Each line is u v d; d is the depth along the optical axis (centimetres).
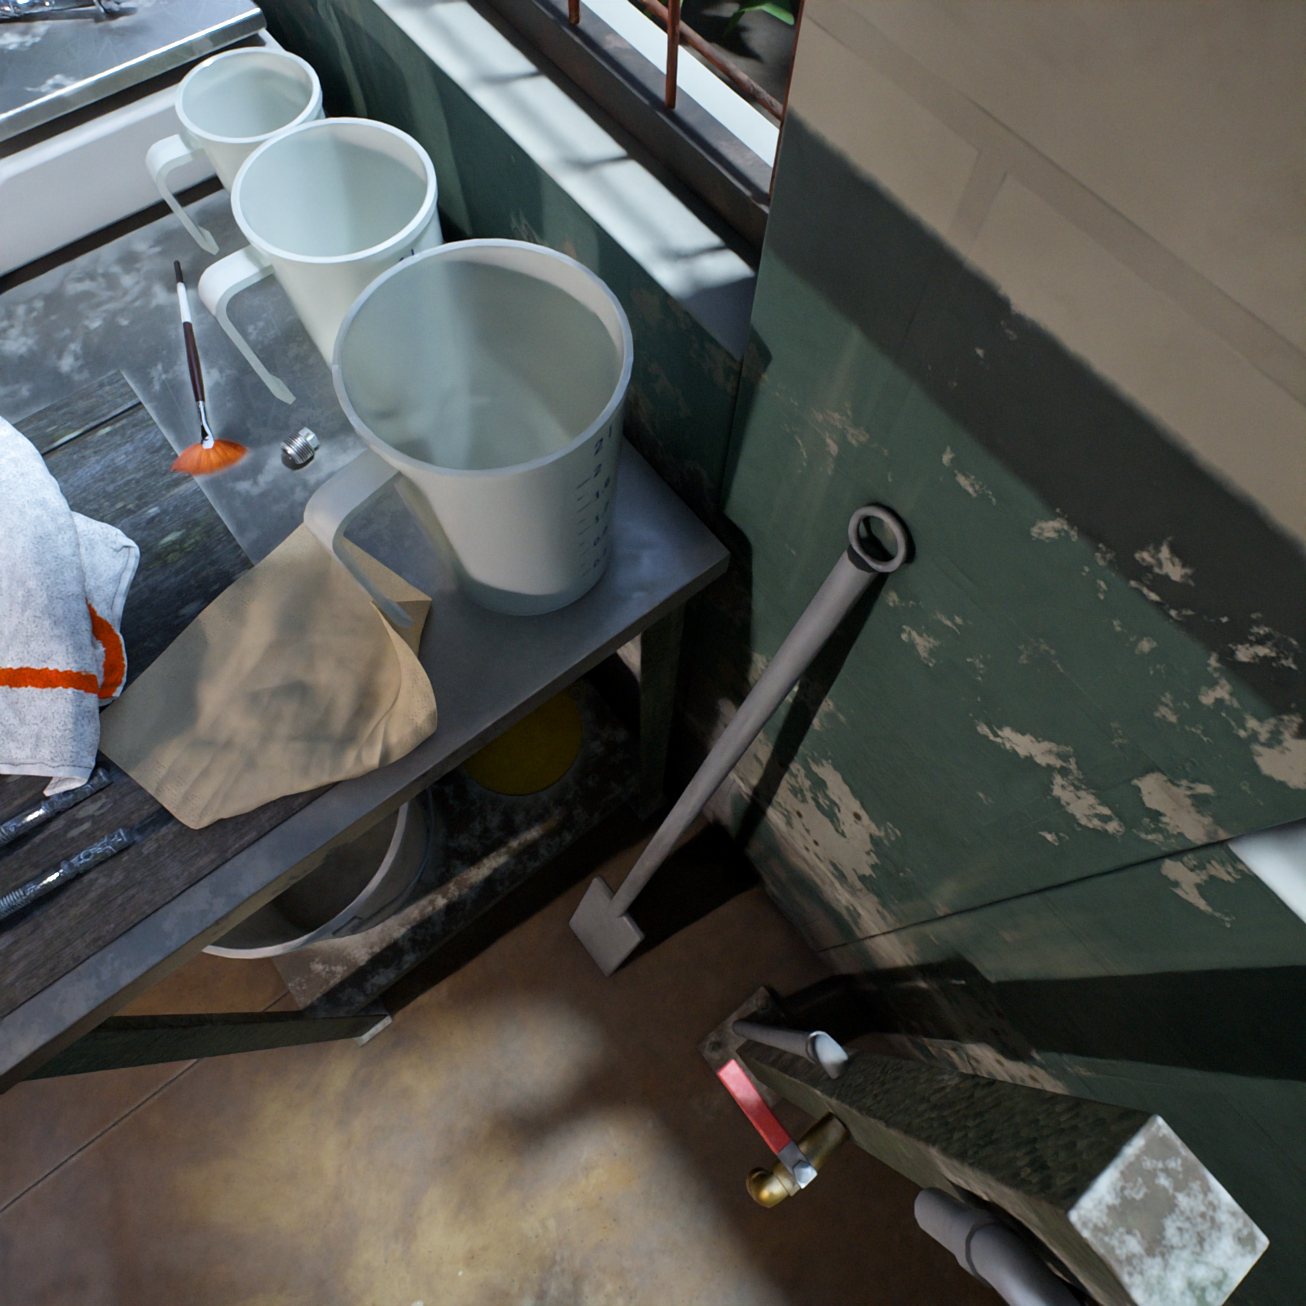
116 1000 50.7
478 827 118.4
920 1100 49.4
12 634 54.5
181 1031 69.6
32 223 66.7
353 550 61.3
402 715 53.5
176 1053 73.1
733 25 200.4
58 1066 58.1
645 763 109.9
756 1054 108.0
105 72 63.5
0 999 49.3
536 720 116.9
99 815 53.4
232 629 58.3
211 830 53.3
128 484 62.6
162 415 65.3
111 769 54.6
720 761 70.4
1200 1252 28.9
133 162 68.1
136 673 57.1
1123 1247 28.8
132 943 51.0
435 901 114.5
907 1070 56.1
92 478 62.7
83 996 49.8
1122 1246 28.8
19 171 63.7
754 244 53.1
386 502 63.0
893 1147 52.4
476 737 56.8
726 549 62.4
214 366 67.2
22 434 63.9
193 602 59.1
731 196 52.2
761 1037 97.4
